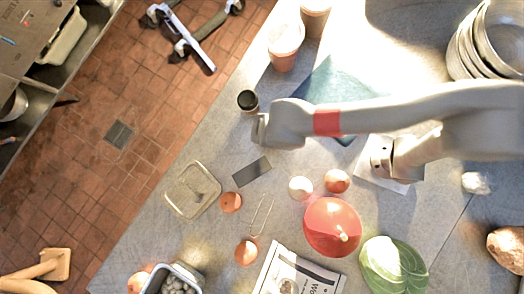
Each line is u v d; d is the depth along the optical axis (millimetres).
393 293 502
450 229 622
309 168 681
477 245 610
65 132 1811
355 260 636
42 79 1676
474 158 227
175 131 1716
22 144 1630
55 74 1670
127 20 1881
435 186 639
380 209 646
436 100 208
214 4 1816
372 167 646
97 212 1698
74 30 1611
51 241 1708
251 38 1746
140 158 1718
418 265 511
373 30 714
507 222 610
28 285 1274
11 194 1793
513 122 199
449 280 607
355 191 659
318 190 670
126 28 1872
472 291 598
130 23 1874
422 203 637
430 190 639
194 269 676
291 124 301
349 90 676
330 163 676
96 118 1798
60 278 1611
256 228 675
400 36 703
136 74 1811
